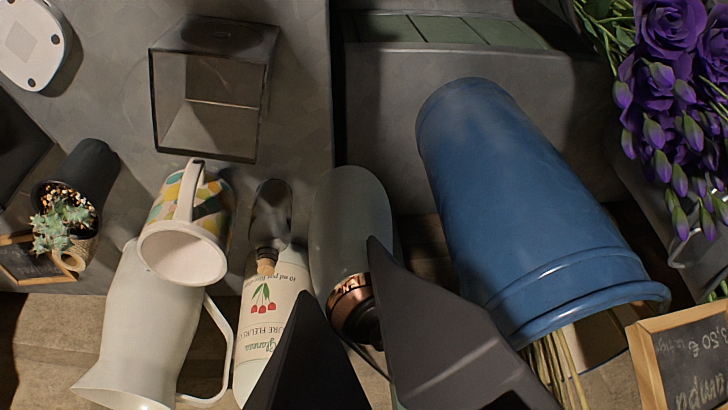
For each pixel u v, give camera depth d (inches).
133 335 12.70
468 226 12.51
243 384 12.40
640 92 9.23
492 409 2.27
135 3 9.20
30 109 10.92
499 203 11.71
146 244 12.34
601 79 17.96
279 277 15.51
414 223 25.40
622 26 12.12
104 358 12.09
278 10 10.01
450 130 15.62
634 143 10.19
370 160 21.13
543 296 8.98
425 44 17.21
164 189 12.58
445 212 14.45
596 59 17.43
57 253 13.77
